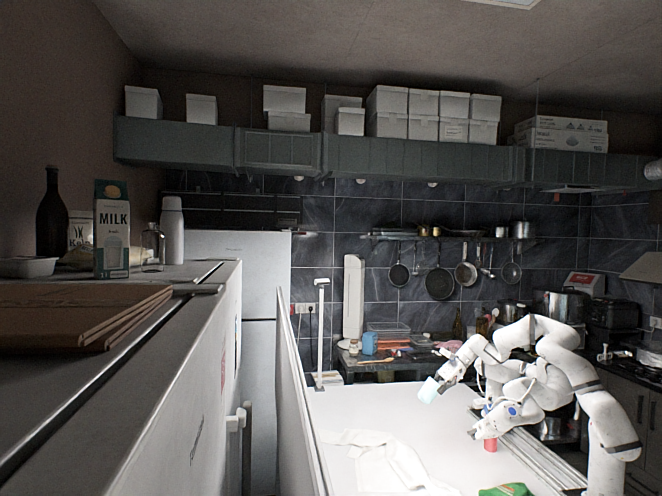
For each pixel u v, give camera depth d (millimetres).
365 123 2546
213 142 2024
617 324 2956
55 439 217
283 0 1583
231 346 995
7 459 204
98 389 305
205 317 514
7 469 204
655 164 2462
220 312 632
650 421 2377
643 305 3038
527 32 1788
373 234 3102
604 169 2478
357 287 2920
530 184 2348
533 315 1388
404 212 3206
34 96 1224
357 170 2186
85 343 346
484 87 2480
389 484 1361
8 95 1100
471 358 1628
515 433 1703
